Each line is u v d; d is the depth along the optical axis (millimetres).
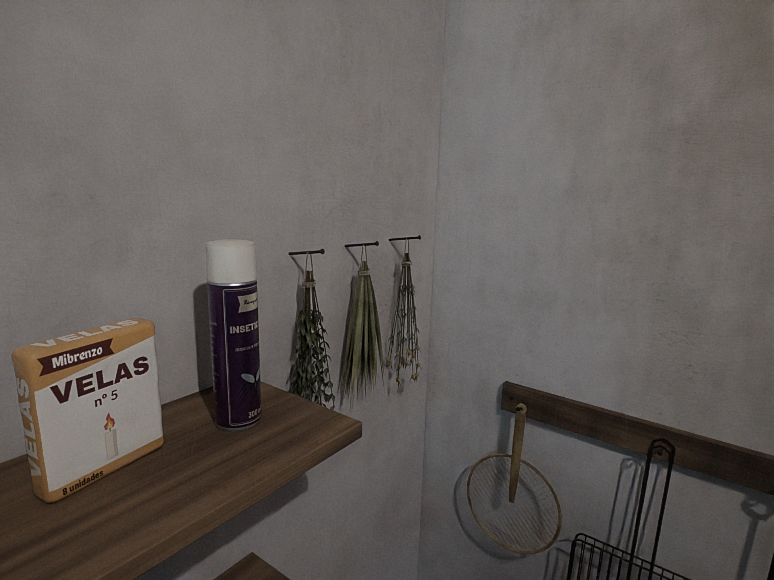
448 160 1126
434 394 1262
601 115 919
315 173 831
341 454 1016
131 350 508
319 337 816
